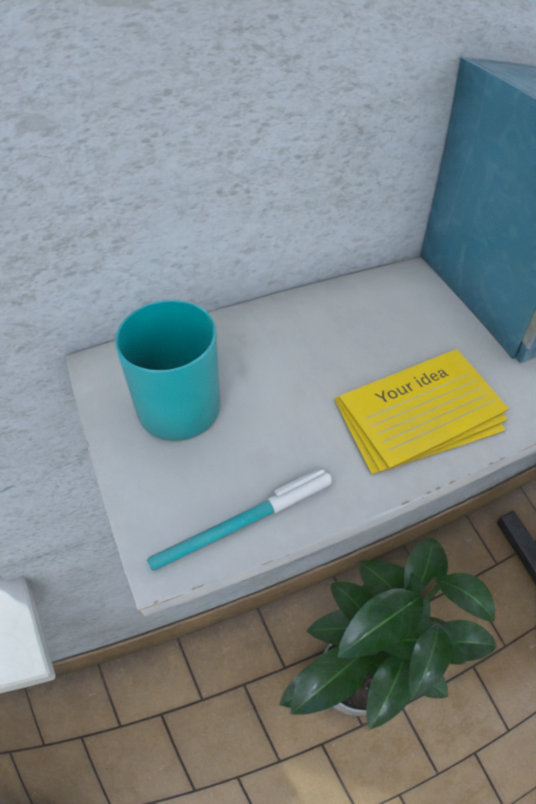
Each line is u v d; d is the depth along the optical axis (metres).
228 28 0.320
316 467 0.422
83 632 1.016
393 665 0.831
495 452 0.433
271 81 0.367
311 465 0.423
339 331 0.510
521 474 1.405
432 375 0.471
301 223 0.488
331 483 0.414
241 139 0.398
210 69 0.341
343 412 0.451
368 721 0.791
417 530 1.342
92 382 0.468
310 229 0.498
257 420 0.447
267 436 0.438
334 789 1.019
